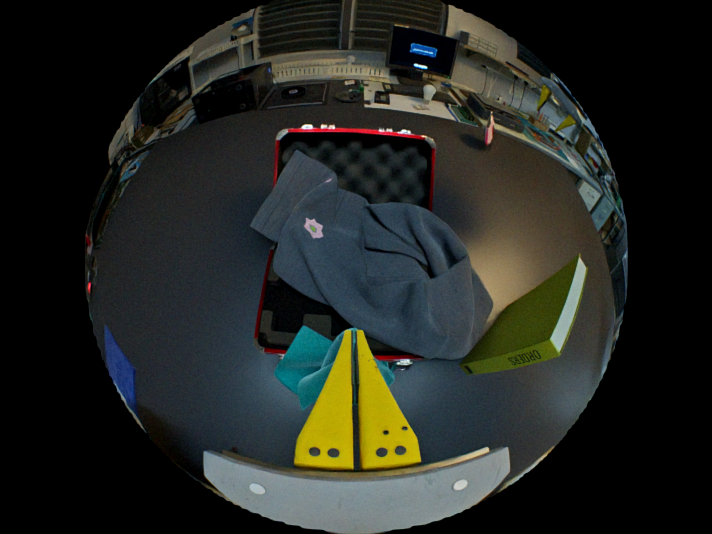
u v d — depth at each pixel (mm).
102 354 202
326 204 359
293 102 780
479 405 285
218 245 397
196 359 295
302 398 142
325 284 288
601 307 365
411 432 72
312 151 357
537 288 278
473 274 369
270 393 287
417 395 297
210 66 880
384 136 340
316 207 352
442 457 243
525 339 192
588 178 869
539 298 242
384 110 669
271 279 313
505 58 777
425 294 253
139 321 303
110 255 361
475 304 362
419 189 376
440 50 756
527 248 435
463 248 314
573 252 447
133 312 309
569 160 885
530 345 171
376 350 283
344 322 307
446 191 492
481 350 290
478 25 552
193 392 266
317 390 140
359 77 982
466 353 316
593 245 477
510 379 303
